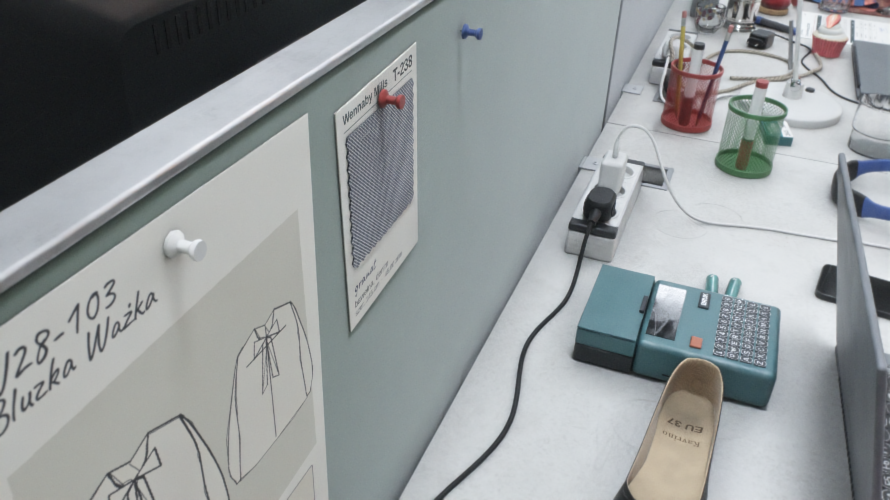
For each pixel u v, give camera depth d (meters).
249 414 0.399
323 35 0.425
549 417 0.756
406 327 0.602
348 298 0.483
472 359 0.827
